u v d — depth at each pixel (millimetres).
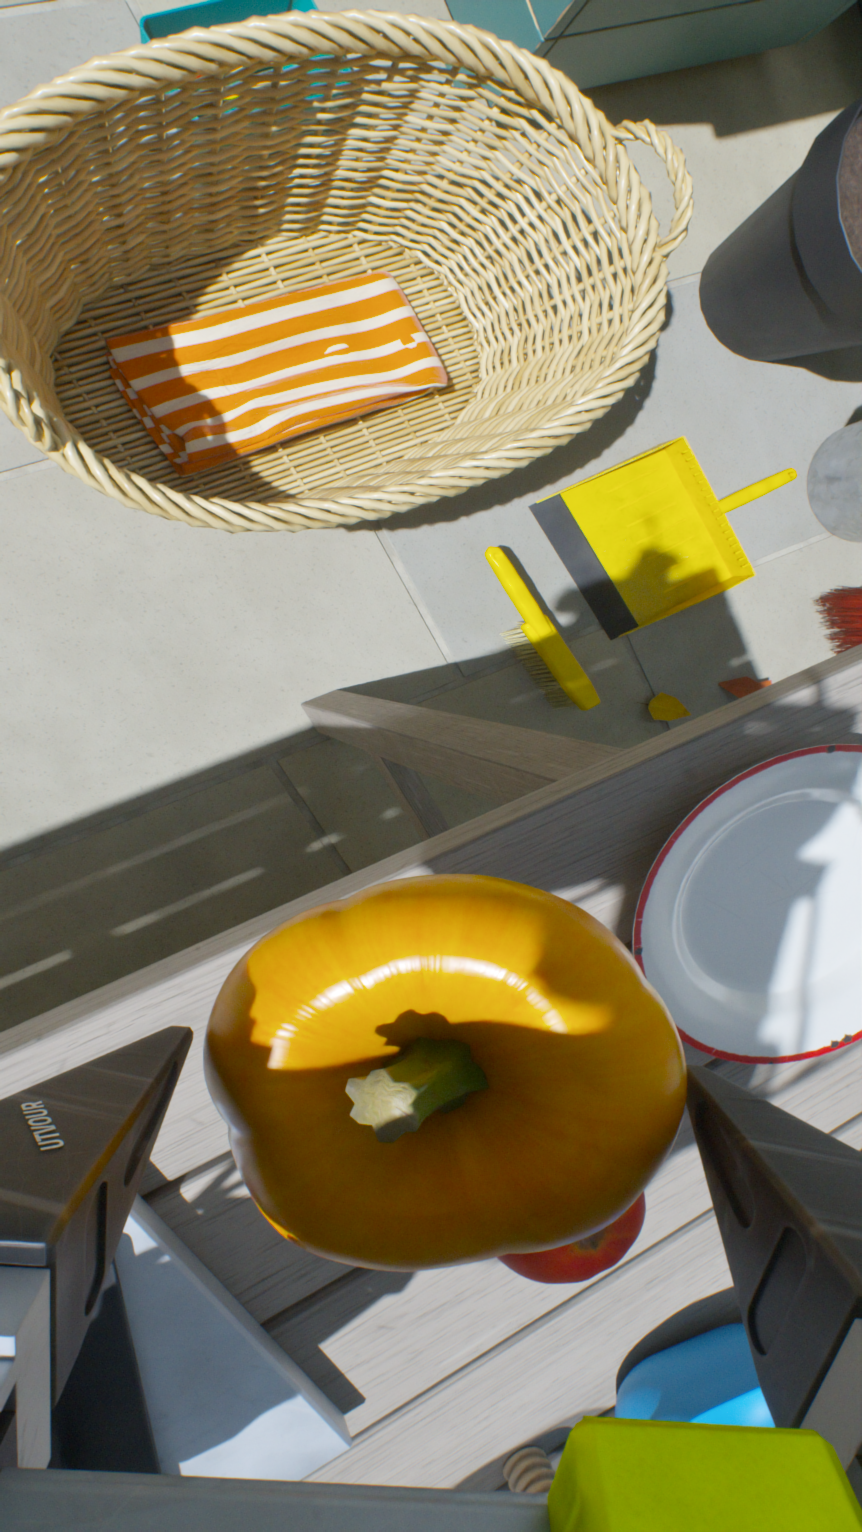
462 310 990
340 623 1025
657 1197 380
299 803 1056
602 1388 392
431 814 914
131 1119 116
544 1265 293
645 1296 390
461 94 740
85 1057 276
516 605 1033
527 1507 78
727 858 349
